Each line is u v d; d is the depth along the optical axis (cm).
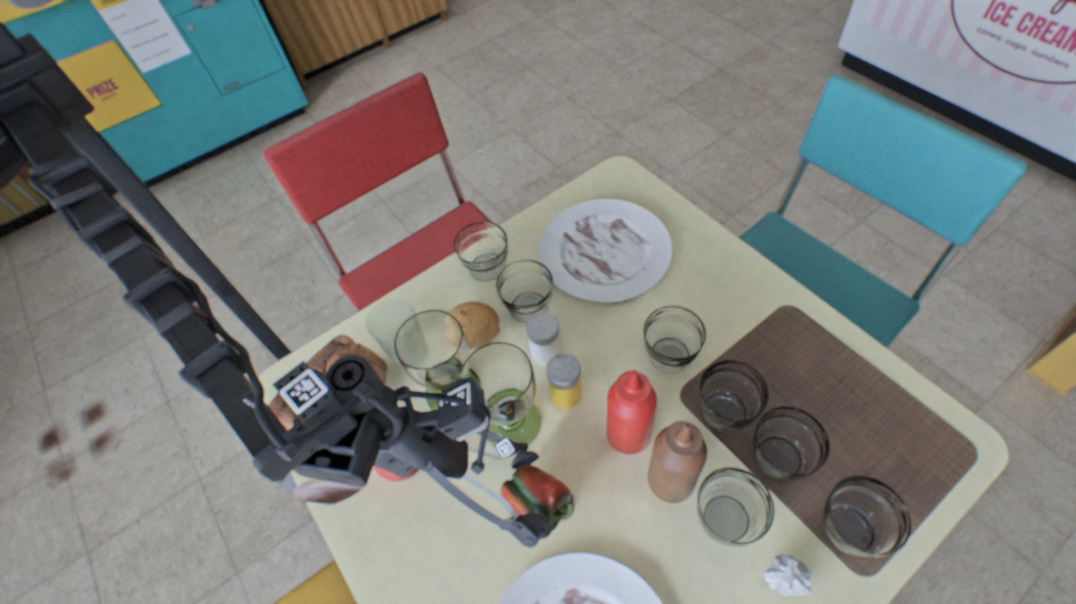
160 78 207.3
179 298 58.1
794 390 85.2
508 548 75.6
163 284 59.1
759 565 72.4
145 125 213.7
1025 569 134.5
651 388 73.4
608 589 70.7
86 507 158.5
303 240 210.0
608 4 287.2
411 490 80.8
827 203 202.8
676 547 74.2
